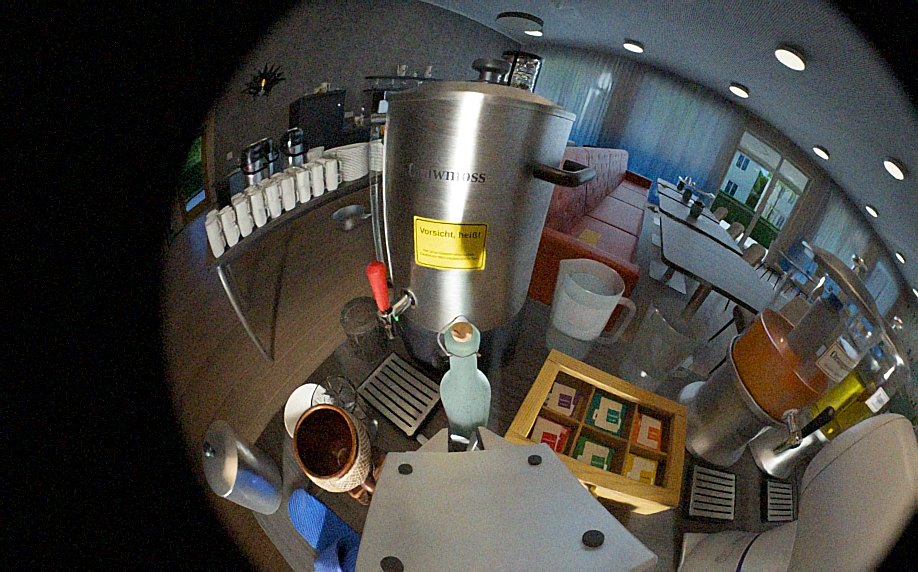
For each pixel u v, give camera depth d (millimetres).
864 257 3572
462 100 158
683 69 3176
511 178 232
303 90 1023
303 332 990
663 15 1533
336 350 367
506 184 234
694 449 413
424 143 180
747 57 1563
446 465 82
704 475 369
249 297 875
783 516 284
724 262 1445
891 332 173
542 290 1402
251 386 575
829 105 1157
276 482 130
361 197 2384
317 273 1339
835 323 238
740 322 1562
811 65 790
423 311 315
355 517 186
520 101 176
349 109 1932
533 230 315
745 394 325
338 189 877
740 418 352
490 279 309
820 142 2268
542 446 107
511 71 1818
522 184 246
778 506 307
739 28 1054
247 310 803
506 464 89
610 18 2075
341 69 1324
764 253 2094
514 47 3992
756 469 406
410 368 390
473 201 230
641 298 2236
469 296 310
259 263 1109
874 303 158
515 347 494
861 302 159
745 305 1081
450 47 2663
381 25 1249
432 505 57
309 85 1055
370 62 1650
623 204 2836
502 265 307
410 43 1949
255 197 409
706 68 2630
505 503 65
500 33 3293
